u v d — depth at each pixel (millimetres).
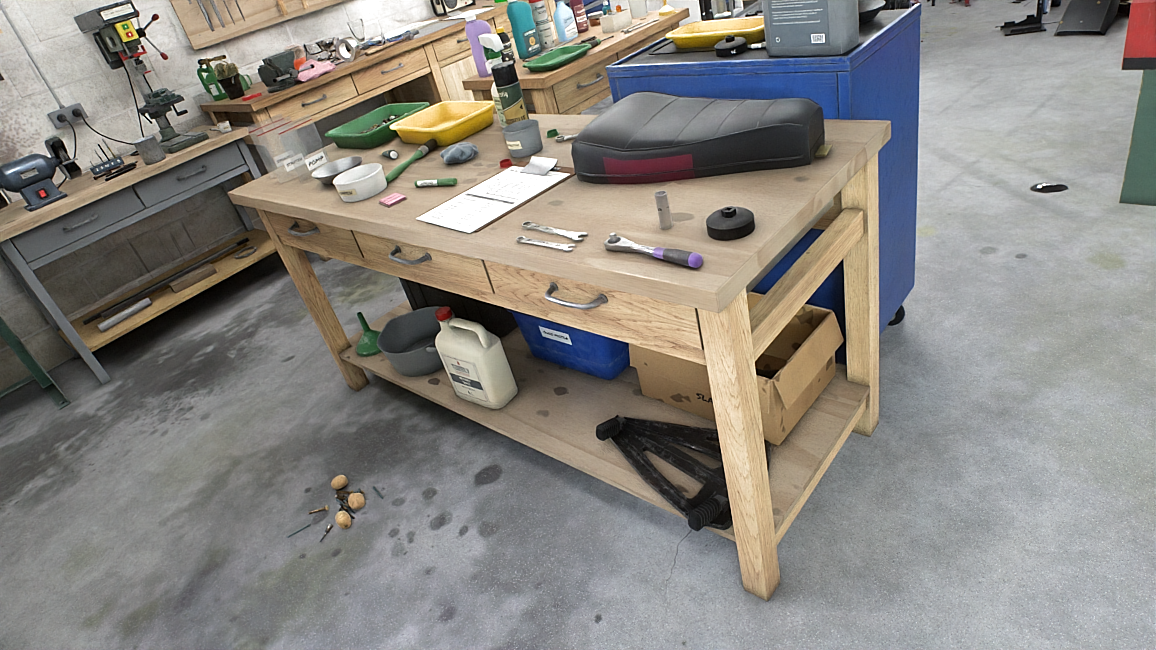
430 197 1639
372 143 2167
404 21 4472
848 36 1466
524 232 1334
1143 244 2217
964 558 1450
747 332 1139
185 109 3378
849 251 1534
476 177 1686
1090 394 1743
